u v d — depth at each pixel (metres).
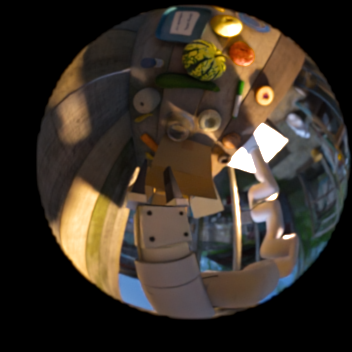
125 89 0.256
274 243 0.220
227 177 2.317
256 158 0.515
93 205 0.222
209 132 0.414
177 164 0.360
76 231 0.111
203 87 0.245
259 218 0.369
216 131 0.406
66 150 0.104
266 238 0.280
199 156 0.418
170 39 0.142
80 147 0.151
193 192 0.278
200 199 0.466
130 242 2.944
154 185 0.250
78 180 0.155
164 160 0.352
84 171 0.178
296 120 0.792
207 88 0.247
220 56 0.138
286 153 1.486
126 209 0.567
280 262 0.119
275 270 0.058
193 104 0.322
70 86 0.052
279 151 1.479
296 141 1.217
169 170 0.178
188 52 0.133
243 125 0.365
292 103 0.774
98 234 0.225
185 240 0.096
